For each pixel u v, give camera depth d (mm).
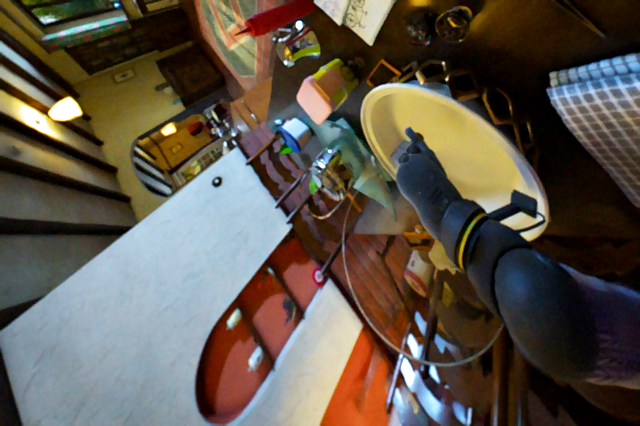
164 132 7685
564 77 281
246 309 1466
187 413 1129
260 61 3316
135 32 4788
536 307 173
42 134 2684
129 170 4222
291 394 1260
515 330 178
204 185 1704
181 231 1515
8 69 3005
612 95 226
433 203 271
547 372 166
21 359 1078
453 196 275
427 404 1133
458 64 395
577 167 338
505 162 366
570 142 330
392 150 497
